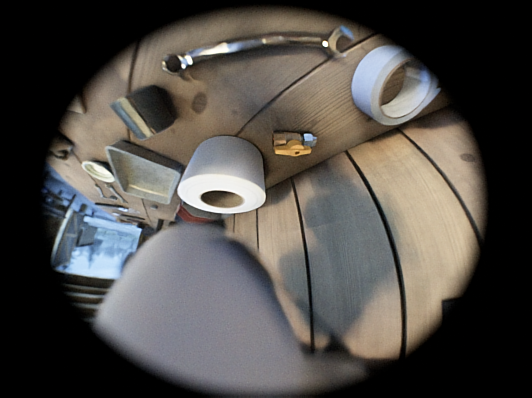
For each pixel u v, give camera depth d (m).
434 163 0.089
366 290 0.119
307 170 0.280
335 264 0.171
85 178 0.182
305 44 0.051
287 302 0.199
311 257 0.207
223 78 0.090
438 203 0.081
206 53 0.055
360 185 0.180
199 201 0.195
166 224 0.808
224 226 0.058
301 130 0.172
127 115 0.067
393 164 0.141
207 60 0.066
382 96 0.091
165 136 0.154
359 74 0.068
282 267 0.244
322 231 0.210
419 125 0.103
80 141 0.088
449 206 0.069
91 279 1.771
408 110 0.075
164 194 0.343
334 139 0.185
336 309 0.134
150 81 0.069
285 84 0.102
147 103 0.072
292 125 0.163
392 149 0.144
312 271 0.195
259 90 0.109
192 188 0.153
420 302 0.059
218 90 0.104
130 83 0.060
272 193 0.348
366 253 0.142
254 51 0.063
